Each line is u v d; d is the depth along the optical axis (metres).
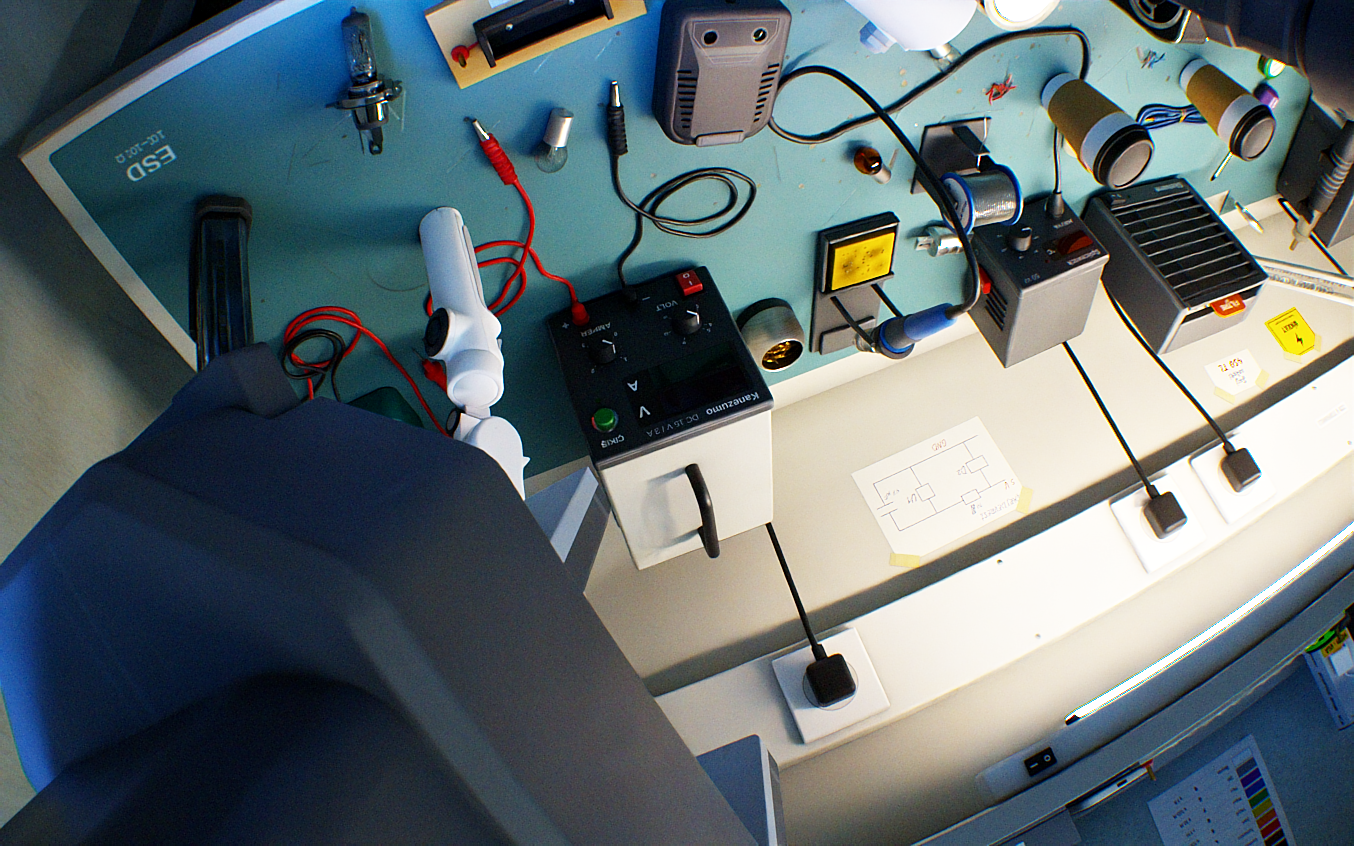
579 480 0.123
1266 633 0.513
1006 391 0.902
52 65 0.628
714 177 0.621
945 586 0.769
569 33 0.478
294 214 0.521
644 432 0.616
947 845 0.471
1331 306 0.886
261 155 0.474
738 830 0.070
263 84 0.435
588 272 0.668
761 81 0.531
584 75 0.518
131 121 0.411
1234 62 0.686
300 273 0.562
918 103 0.629
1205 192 0.869
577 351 0.661
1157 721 0.483
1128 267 0.769
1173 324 0.725
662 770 0.064
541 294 0.670
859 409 0.918
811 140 0.623
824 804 0.711
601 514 0.123
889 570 0.819
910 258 0.791
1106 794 0.519
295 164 0.490
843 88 0.595
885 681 0.732
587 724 0.057
